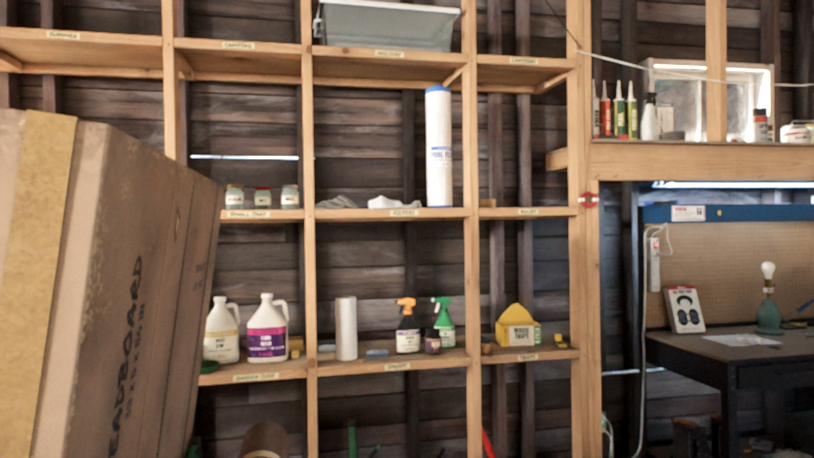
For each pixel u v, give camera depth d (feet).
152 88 8.393
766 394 10.732
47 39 6.477
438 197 7.869
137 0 8.347
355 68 8.079
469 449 7.827
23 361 1.943
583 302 7.982
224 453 8.646
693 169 8.365
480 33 9.562
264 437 4.257
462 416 9.528
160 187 2.819
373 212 7.310
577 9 7.941
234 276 8.660
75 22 8.166
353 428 5.116
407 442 9.222
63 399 1.979
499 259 9.279
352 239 9.064
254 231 8.726
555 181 9.841
